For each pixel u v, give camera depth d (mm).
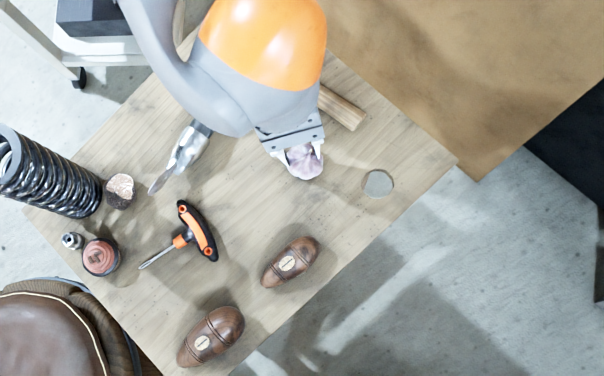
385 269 1639
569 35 1073
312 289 958
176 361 982
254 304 981
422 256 1617
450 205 1611
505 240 1566
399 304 1620
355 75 975
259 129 730
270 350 1701
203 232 987
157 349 1017
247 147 1011
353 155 962
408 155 939
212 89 621
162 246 1034
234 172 1013
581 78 1115
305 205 975
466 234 1593
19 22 1508
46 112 1979
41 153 871
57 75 1982
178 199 1035
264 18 581
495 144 1430
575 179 1509
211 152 1028
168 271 1026
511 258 1557
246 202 1002
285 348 1690
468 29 1248
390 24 1427
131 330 1033
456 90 1406
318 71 645
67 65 1769
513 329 1539
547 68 1160
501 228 1571
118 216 1062
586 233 1517
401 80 1543
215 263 1005
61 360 1121
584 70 1098
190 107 652
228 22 602
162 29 639
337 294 1667
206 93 623
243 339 979
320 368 1658
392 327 1619
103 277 1058
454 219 1605
